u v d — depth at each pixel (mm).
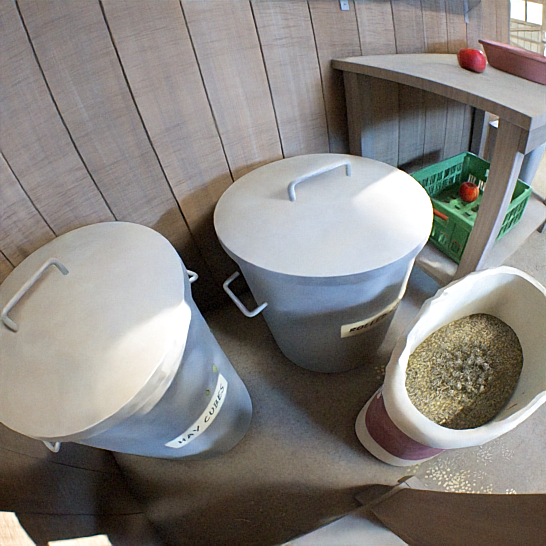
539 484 443
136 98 522
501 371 491
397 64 570
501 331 550
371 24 601
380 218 493
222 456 715
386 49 680
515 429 595
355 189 536
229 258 949
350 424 736
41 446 461
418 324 447
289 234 497
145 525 530
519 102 382
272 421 775
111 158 584
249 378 876
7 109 383
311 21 546
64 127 482
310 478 644
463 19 670
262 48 559
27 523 244
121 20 380
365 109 731
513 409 368
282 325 673
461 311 566
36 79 379
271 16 502
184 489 646
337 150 869
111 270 411
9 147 436
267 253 491
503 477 506
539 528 56
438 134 1033
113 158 586
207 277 956
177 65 510
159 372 331
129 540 421
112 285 391
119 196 652
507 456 547
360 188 538
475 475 541
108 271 410
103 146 556
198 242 854
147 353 333
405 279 584
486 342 543
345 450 686
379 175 575
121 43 418
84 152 542
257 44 547
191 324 437
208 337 520
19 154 459
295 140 781
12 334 346
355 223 490
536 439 547
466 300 534
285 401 812
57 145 498
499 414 420
